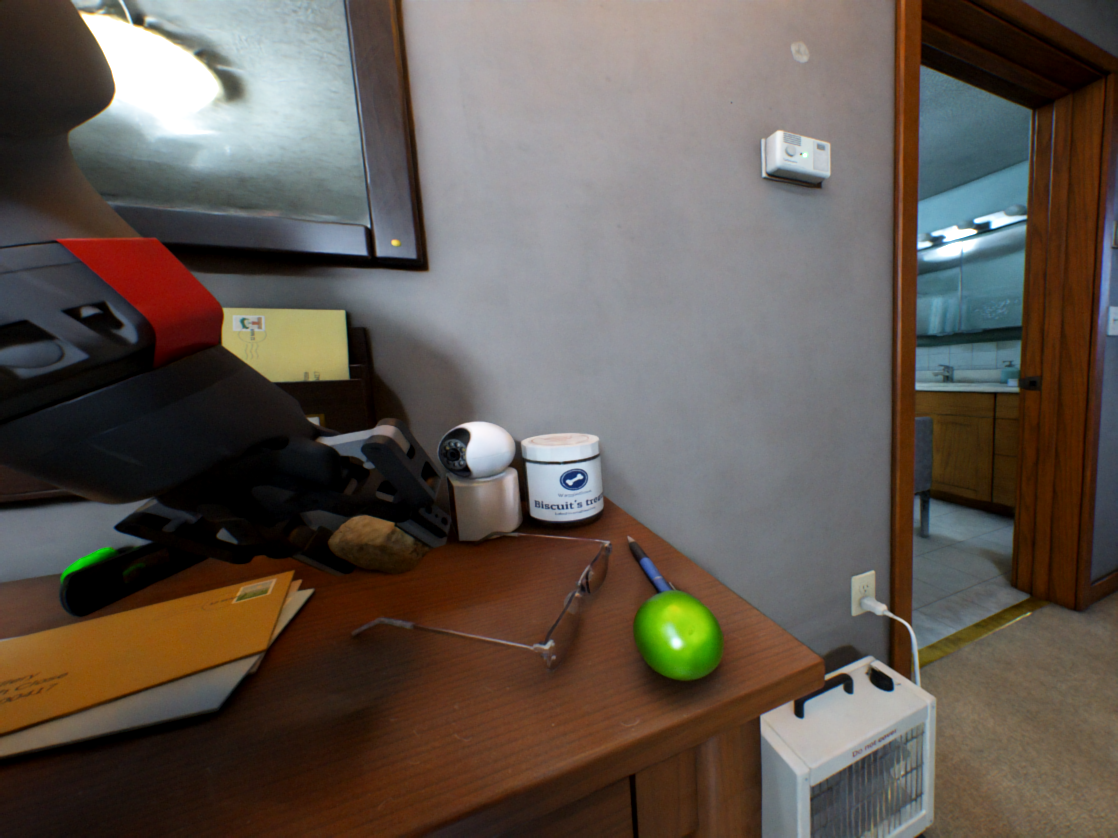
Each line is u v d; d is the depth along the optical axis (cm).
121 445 11.5
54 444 10.8
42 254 9.6
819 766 49.3
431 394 45.8
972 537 162.3
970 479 188.5
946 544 157.0
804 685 20.0
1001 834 60.5
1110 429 114.5
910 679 83.0
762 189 61.7
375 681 20.2
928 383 231.9
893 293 74.7
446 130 44.5
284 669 21.3
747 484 64.6
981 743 74.9
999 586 126.5
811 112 64.3
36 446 10.7
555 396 51.4
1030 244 114.4
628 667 20.5
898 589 79.3
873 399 74.8
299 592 28.5
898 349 74.7
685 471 59.9
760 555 66.8
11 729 17.4
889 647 82.0
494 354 48.2
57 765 16.3
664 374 57.3
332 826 13.6
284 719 18.1
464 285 46.4
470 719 17.7
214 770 15.8
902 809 59.7
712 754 21.4
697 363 59.3
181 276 12.9
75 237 10.3
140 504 37.0
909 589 80.7
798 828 49.1
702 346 59.5
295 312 39.9
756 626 23.3
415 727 17.4
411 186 41.4
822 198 66.5
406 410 45.0
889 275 74.1
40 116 9.1
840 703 58.0
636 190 53.7
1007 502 176.0
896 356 75.0
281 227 37.5
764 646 21.6
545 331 50.3
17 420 10.3
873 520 77.3
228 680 20.1
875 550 78.1
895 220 72.9
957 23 81.5
